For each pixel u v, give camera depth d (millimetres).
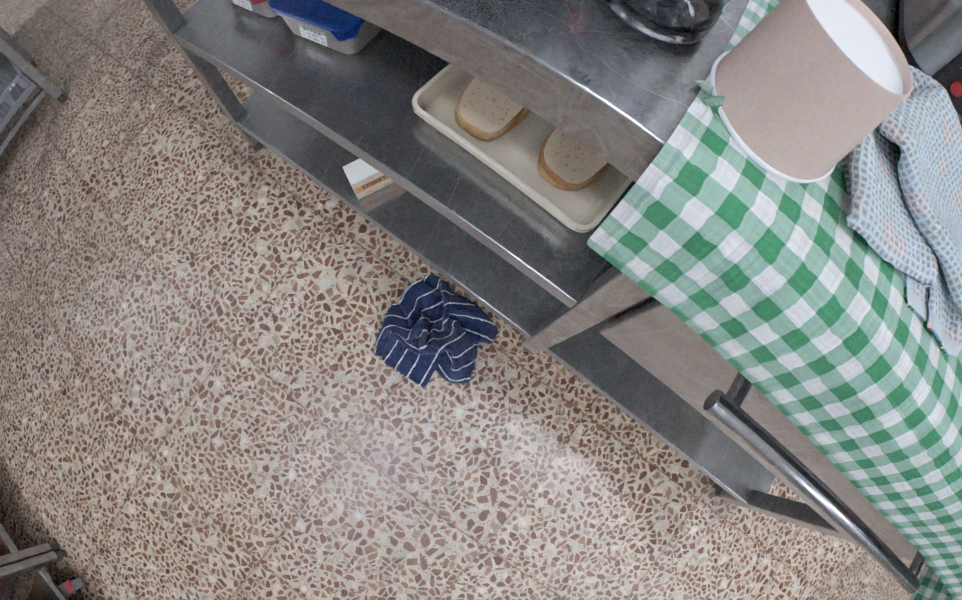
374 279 1084
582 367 889
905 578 283
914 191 171
